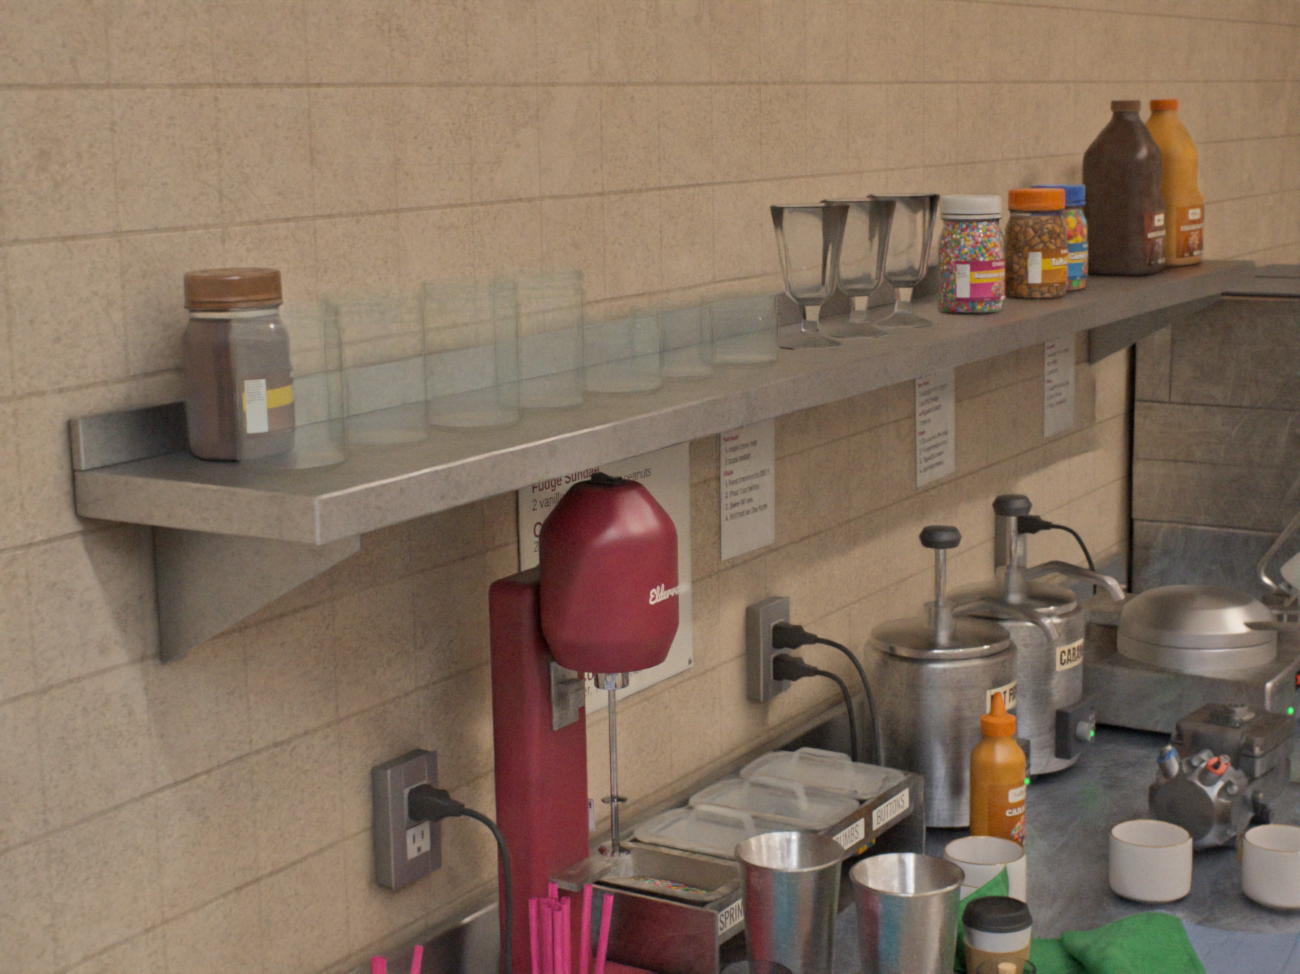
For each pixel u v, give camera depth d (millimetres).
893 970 1843
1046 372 3193
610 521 1797
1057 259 2695
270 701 1756
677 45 2225
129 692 1617
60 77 1514
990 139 2950
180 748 1669
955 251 2519
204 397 1565
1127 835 2304
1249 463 3425
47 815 1556
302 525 1432
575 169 2080
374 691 1872
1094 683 2833
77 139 1532
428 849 1918
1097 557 3452
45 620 1540
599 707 2184
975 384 2969
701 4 2260
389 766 1880
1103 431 3431
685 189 2261
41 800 1550
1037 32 3067
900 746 2457
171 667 1654
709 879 2093
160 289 1614
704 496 2344
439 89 1887
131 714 1621
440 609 1946
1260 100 4042
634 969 2002
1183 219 3143
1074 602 2655
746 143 2365
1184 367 3458
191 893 1692
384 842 1882
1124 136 3000
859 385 2113
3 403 1492
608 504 1805
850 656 2413
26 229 1498
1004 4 2956
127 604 1609
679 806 2301
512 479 1614
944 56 2799
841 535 2643
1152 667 2800
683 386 1938
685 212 2264
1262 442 3409
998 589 2682
